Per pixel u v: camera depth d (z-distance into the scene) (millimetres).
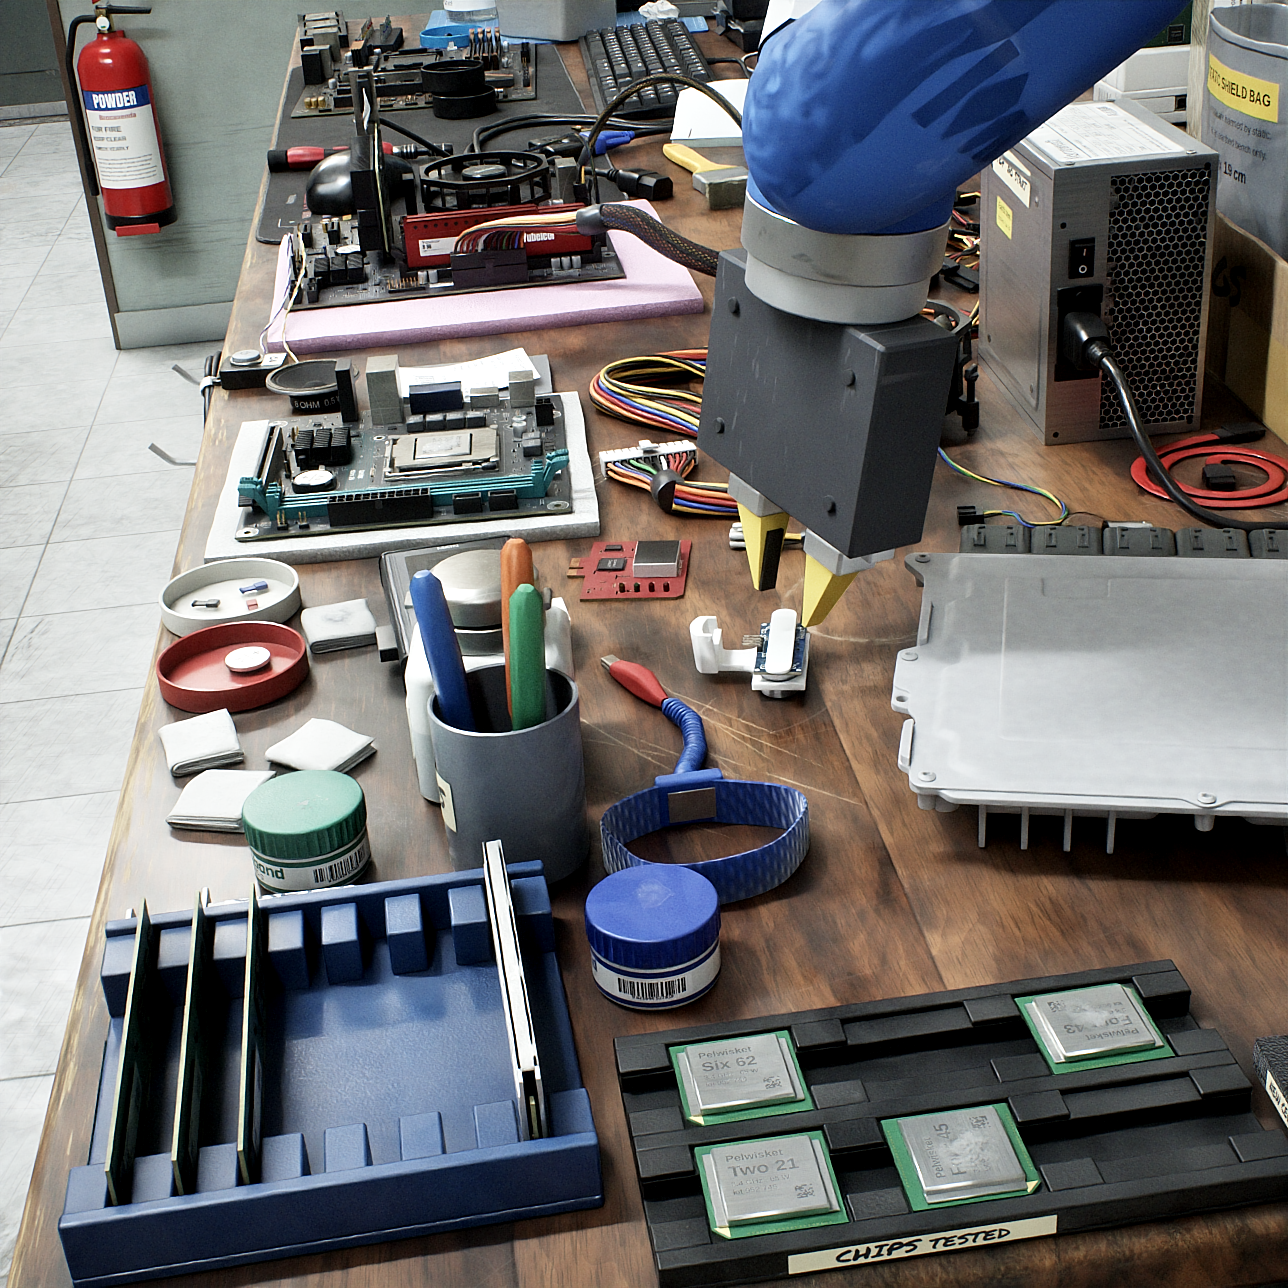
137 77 3972
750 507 801
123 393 4101
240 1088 601
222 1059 615
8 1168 1970
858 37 611
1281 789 661
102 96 3963
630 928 621
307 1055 614
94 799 2612
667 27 2138
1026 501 974
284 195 1634
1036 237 1011
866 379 705
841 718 792
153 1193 538
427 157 1724
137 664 2963
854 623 867
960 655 756
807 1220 529
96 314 4630
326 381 1173
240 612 914
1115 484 986
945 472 1014
